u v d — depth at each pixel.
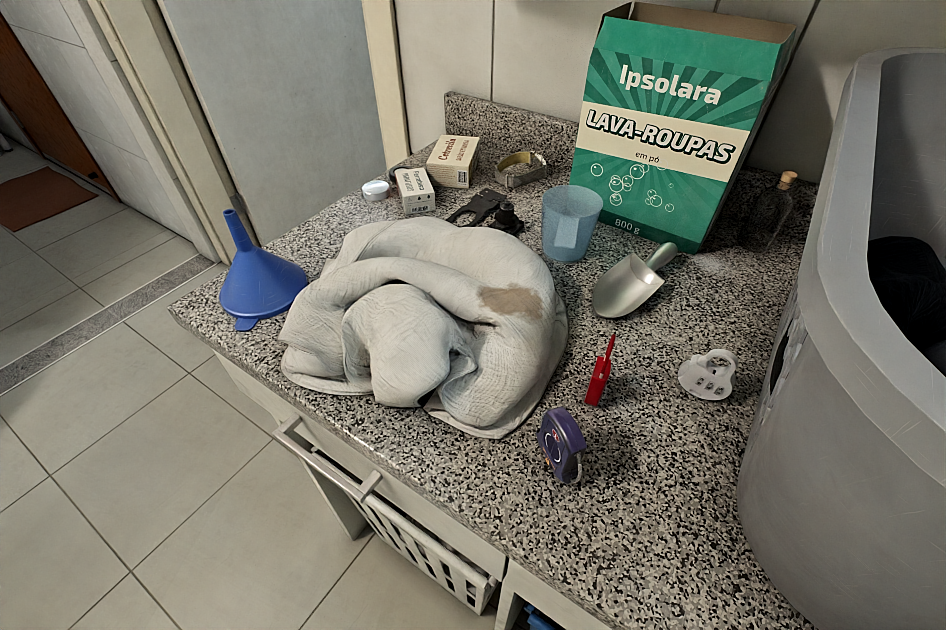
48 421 1.406
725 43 0.421
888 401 0.142
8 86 2.210
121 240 2.074
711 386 0.399
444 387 0.397
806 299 0.183
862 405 0.151
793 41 0.450
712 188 0.504
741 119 0.447
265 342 0.469
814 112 0.517
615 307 0.499
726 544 0.330
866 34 0.454
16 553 1.135
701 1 0.513
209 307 0.506
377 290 0.457
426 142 0.882
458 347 0.405
